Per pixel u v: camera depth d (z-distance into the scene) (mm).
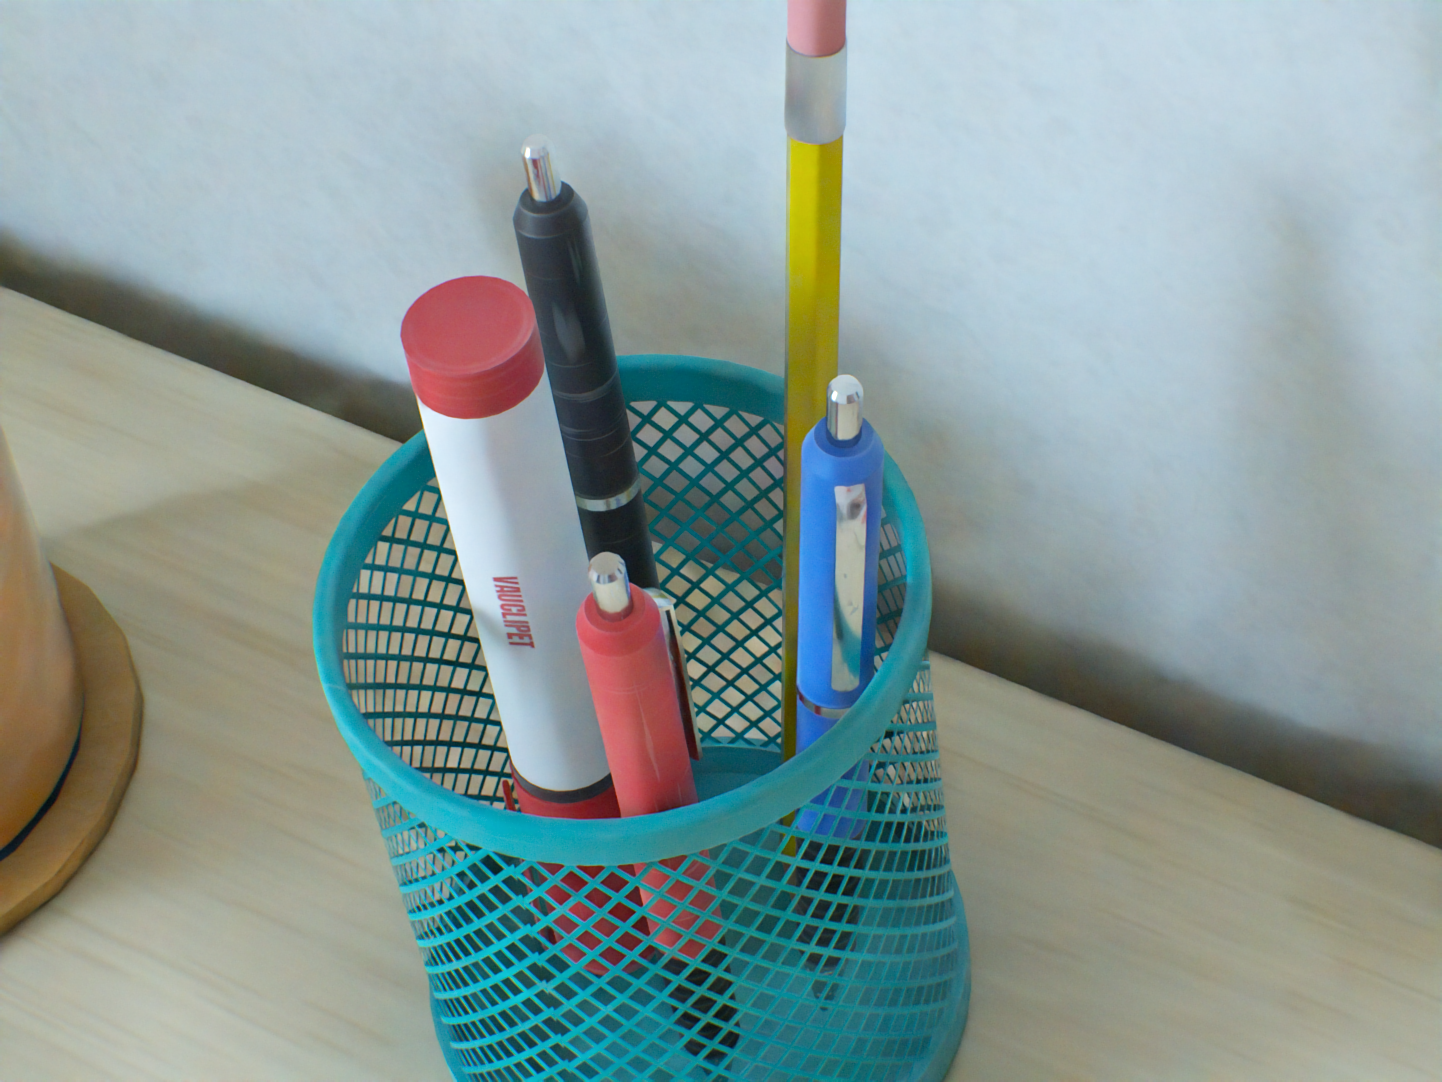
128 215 642
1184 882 529
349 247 609
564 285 449
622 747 418
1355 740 553
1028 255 511
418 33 552
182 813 560
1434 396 484
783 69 510
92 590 594
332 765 563
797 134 423
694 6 511
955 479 561
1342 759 559
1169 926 524
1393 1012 509
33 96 630
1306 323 488
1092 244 501
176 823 559
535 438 436
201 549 597
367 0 553
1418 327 476
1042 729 551
